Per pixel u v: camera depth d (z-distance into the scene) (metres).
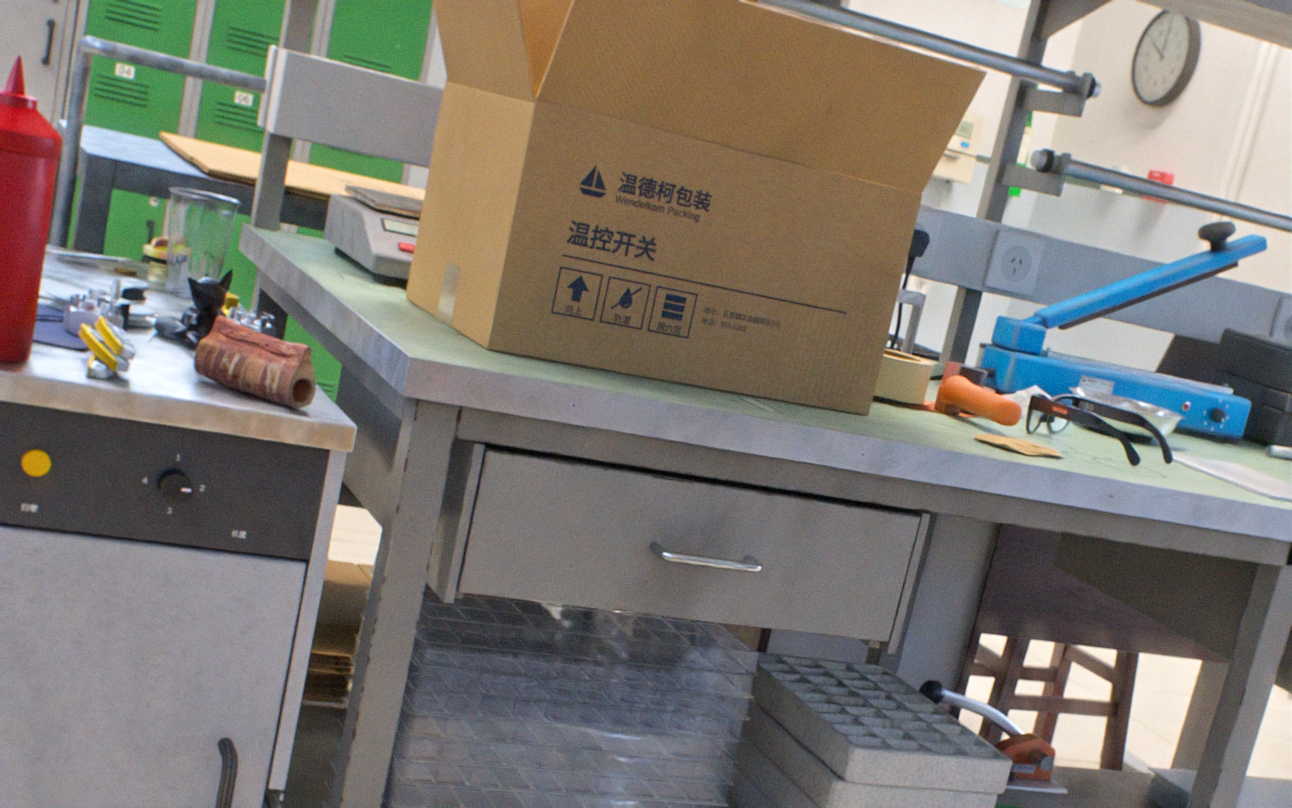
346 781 1.754
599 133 1.767
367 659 1.728
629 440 1.765
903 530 1.911
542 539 1.754
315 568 1.691
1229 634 2.335
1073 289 2.834
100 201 2.375
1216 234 2.587
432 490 1.702
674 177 1.813
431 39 5.051
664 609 1.828
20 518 1.576
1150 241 5.854
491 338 1.783
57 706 1.635
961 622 3.191
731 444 1.771
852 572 1.901
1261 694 2.181
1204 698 3.743
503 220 1.777
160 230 4.921
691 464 1.798
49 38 4.644
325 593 2.962
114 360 1.572
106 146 2.506
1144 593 2.494
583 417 1.703
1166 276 2.578
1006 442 1.994
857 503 2.041
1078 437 2.288
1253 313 2.982
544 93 1.731
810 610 1.895
